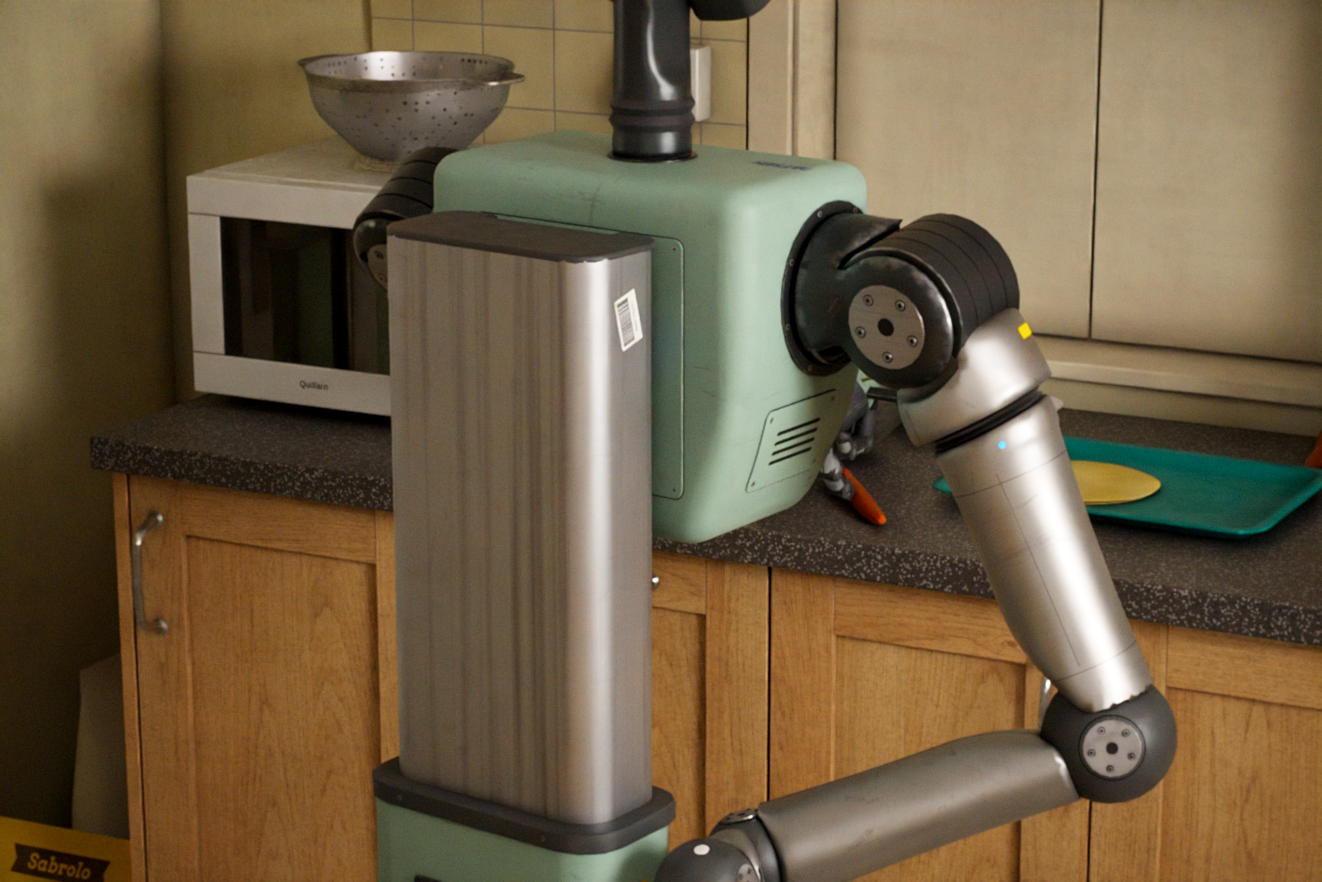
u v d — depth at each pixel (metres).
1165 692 3.019
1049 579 2.265
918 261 2.233
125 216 4.061
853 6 3.738
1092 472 3.316
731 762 3.258
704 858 2.256
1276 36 3.513
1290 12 3.500
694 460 2.309
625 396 2.240
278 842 3.567
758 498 2.364
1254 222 3.575
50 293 3.938
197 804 3.609
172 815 3.619
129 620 3.579
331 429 3.527
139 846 3.650
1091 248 3.674
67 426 4.002
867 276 2.251
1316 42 3.494
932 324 2.232
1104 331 3.688
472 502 2.291
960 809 2.296
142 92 4.063
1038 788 2.289
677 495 2.323
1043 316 3.719
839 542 3.099
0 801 3.967
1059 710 2.293
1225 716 3.004
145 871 3.659
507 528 2.276
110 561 4.119
